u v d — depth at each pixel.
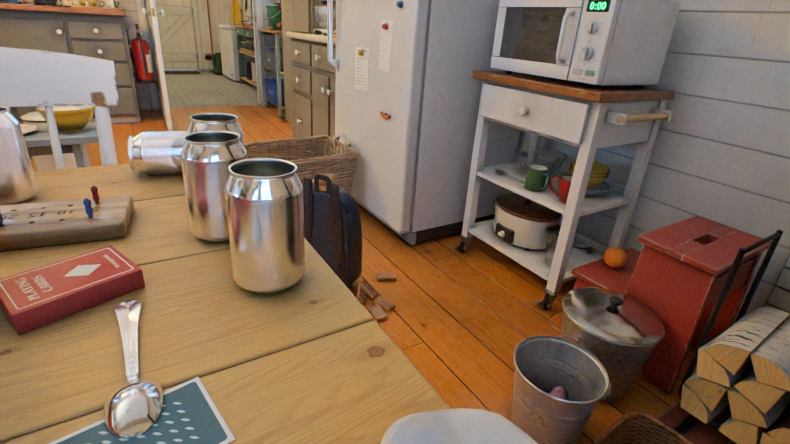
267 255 0.366
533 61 1.565
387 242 2.130
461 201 2.158
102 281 0.359
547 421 1.048
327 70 2.721
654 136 1.613
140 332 0.332
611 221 1.893
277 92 4.599
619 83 1.434
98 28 3.565
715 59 1.466
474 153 1.898
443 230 2.180
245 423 0.265
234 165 0.370
